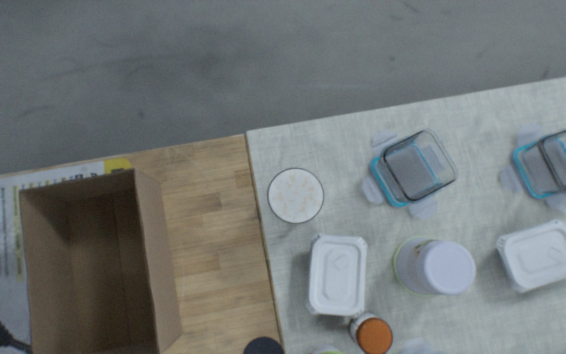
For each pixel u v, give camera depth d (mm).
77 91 1722
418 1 1861
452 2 1866
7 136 1672
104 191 802
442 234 839
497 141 885
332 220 839
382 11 1845
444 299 812
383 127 884
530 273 779
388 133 882
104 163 848
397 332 797
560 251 786
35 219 700
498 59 1812
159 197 810
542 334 804
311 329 793
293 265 817
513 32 1843
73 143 1675
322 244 777
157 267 697
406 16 1843
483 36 1834
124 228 814
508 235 798
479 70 1798
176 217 832
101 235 810
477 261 830
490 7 1866
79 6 1805
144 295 788
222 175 853
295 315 798
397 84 1772
